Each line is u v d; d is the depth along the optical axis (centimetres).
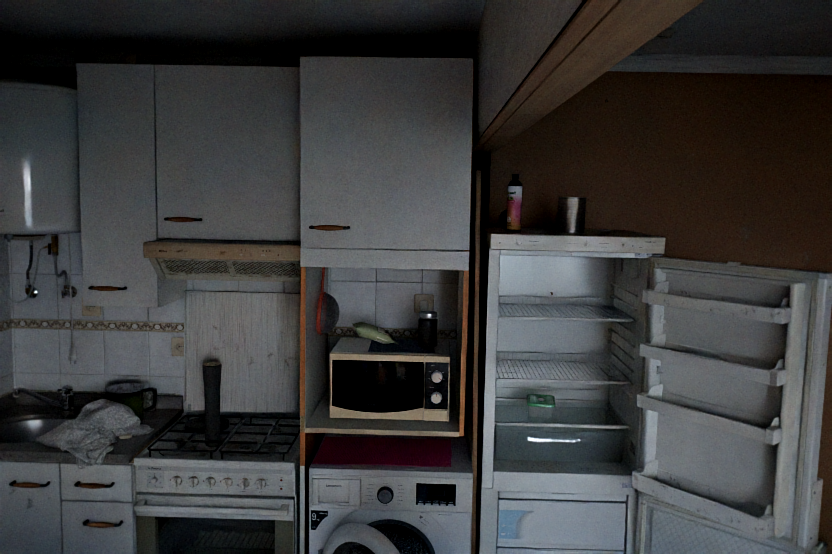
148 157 291.9
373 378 285.6
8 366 335.2
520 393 319.2
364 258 269.1
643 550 271.1
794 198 321.9
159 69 288.1
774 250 324.6
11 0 243.6
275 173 291.4
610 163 322.2
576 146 321.7
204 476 283.5
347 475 275.8
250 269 292.4
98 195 294.1
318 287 302.8
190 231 294.8
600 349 318.7
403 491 275.9
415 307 330.4
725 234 324.3
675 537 260.6
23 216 283.3
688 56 311.3
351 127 264.0
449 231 267.3
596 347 318.6
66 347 337.3
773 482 230.4
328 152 265.2
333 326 302.7
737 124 319.0
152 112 290.0
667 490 248.2
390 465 280.0
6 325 332.8
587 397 318.7
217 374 296.0
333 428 278.6
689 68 315.4
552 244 260.9
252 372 331.5
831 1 223.9
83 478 283.1
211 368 294.4
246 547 323.8
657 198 323.3
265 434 306.6
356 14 252.9
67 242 331.9
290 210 292.9
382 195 266.4
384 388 285.9
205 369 294.8
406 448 298.2
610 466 284.2
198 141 290.8
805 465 222.7
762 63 312.8
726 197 322.6
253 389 332.0
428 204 266.4
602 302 316.4
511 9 146.7
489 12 213.4
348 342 304.8
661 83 317.9
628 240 260.1
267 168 291.3
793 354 219.2
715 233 324.4
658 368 258.5
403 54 319.3
